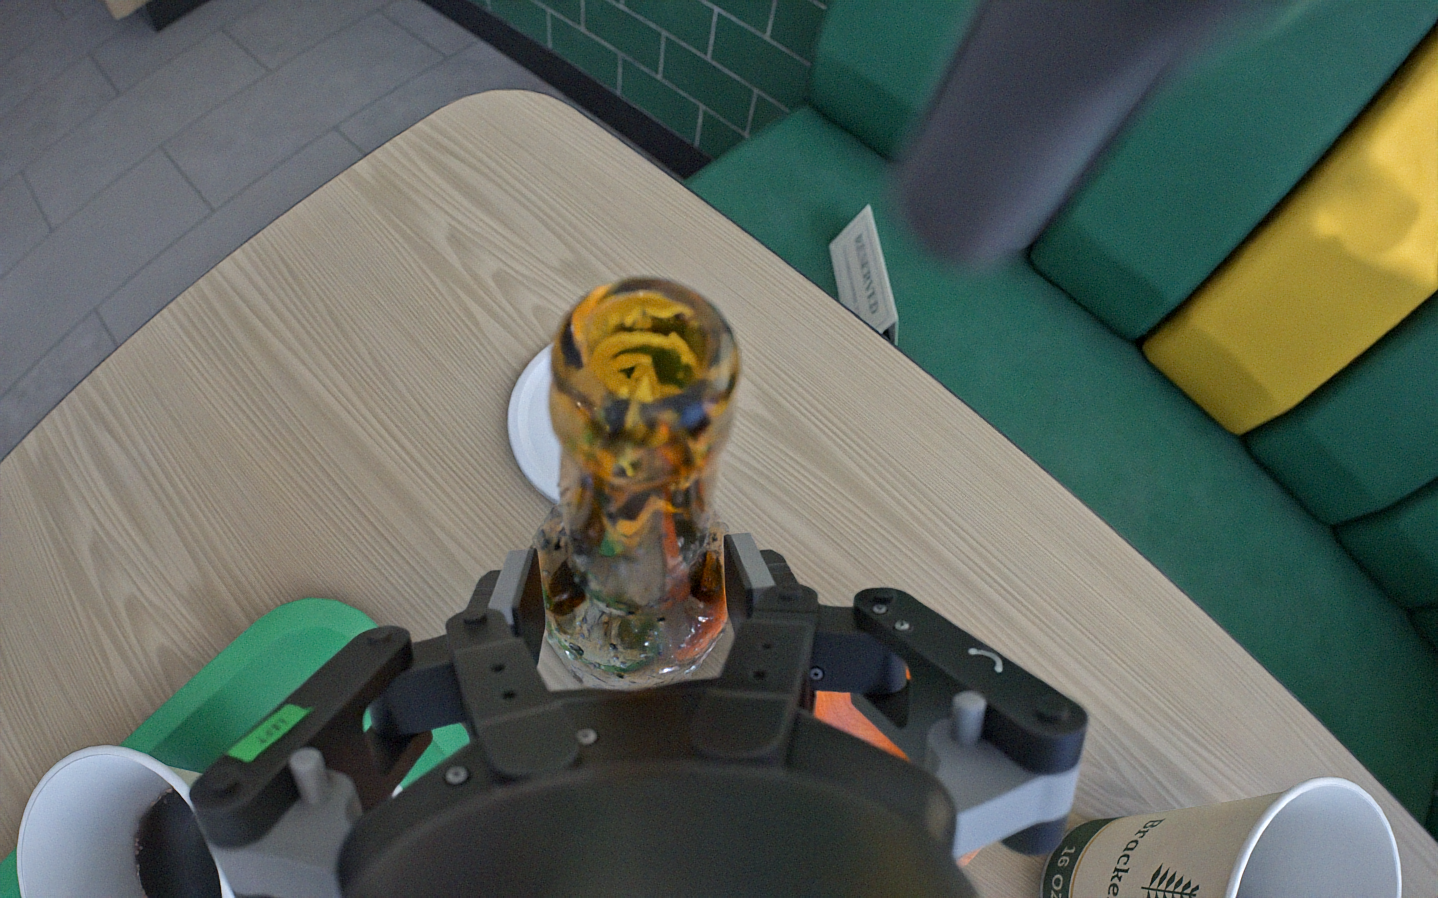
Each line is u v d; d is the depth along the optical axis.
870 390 0.368
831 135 0.853
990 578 0.337
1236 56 0.507
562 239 0.378
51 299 1.085
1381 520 0.656
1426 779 0.621
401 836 0.083
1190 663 0.333
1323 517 0.721
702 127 1.236
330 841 0.088
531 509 0.319
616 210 0.391
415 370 0.337
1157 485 0.718
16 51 1.338
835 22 0.734
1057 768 0.099
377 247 0.361
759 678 0.110
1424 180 0.451
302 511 0.301
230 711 0.255
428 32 1.474
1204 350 0.700
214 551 0.287
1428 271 0.489
